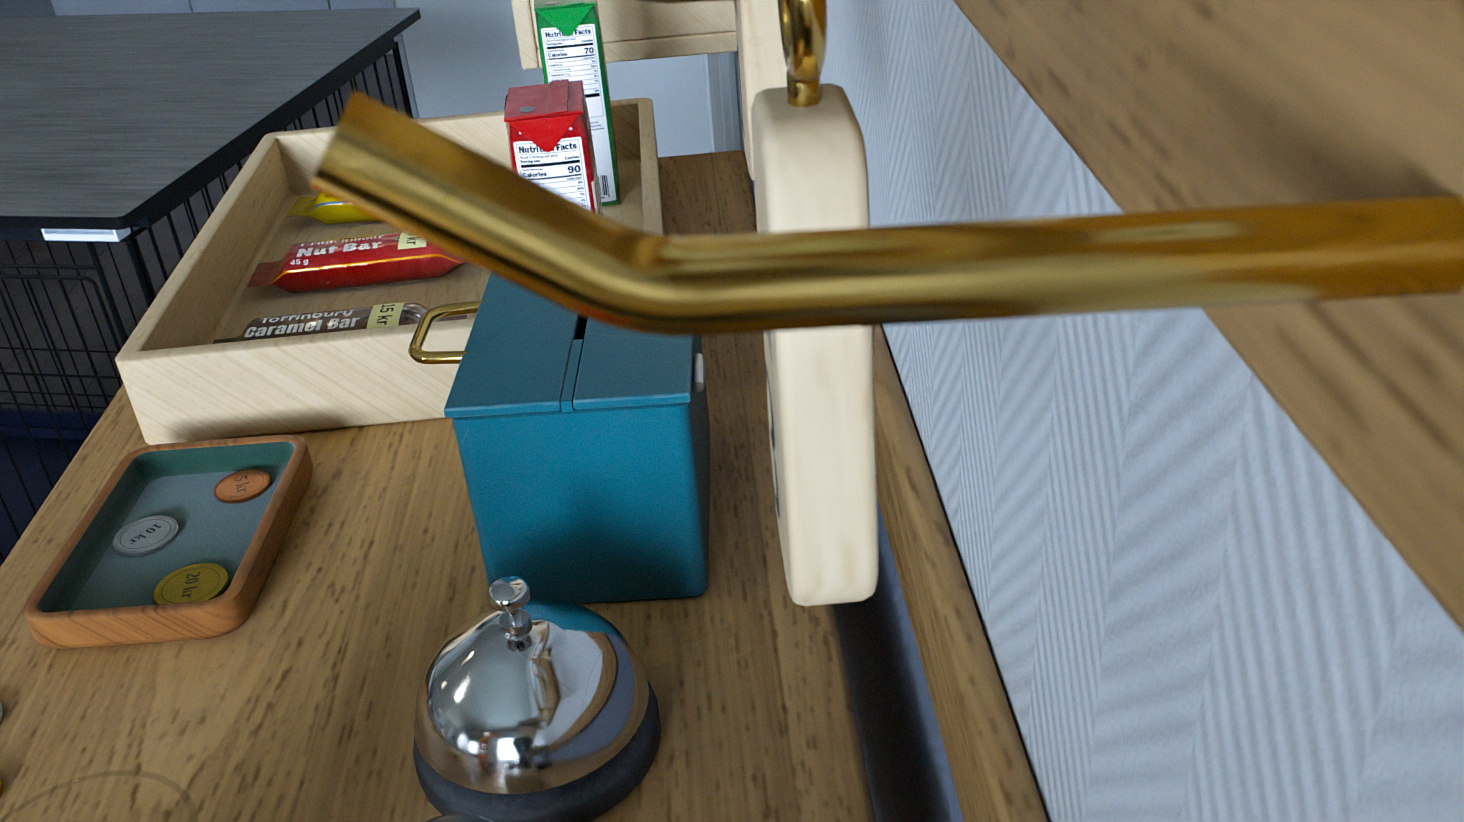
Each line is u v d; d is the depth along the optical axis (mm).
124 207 1180
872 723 602
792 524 169
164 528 522
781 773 400
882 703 552
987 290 77
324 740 426
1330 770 134
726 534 505
